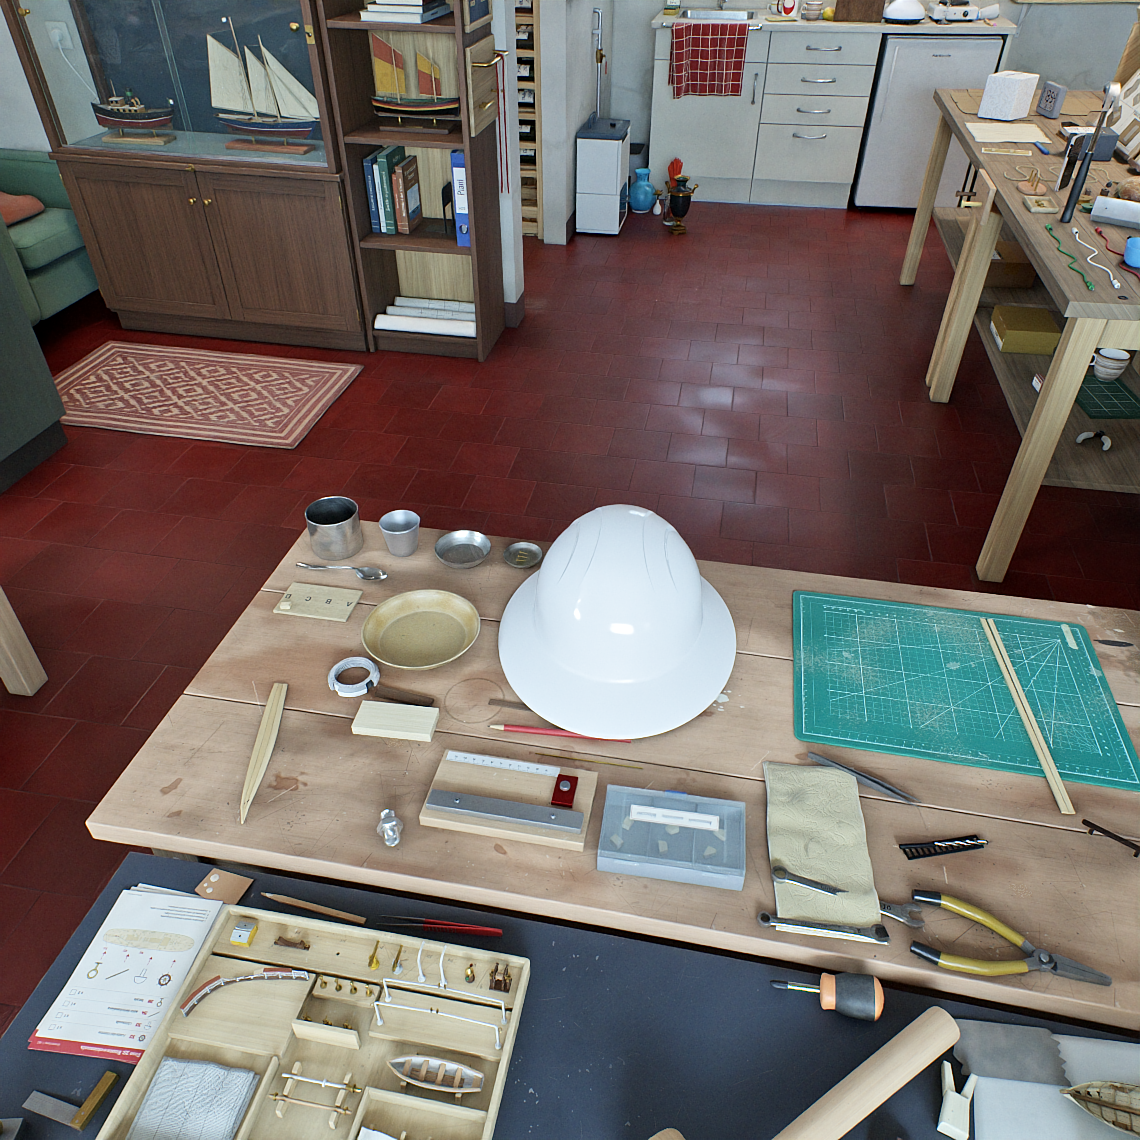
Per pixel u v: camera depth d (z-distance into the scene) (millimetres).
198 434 3076
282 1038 754
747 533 2647
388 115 3407
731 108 4934
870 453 3015
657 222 4993
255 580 2462
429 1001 777
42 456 2941
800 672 1081
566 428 3146
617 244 4700
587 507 2753
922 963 799
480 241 3334
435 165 3484
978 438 3095
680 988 799
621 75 5444
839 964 813
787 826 907
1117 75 3494
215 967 802
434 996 789
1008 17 4940
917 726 1014
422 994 790
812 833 900
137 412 3200
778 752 986
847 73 4739
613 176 4616
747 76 4830
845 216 5072
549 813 894
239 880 881
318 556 1262
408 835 899
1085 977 783
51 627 2308
